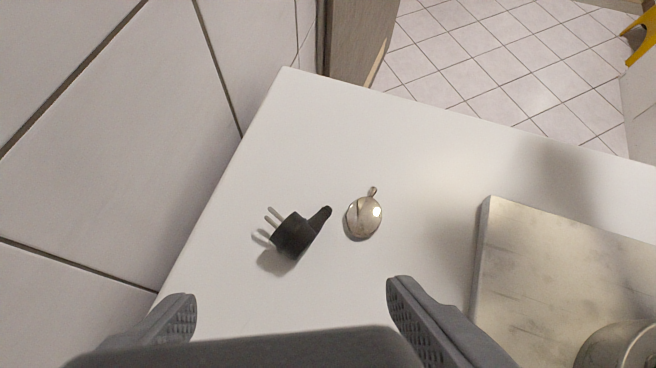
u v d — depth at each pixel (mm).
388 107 398
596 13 1850
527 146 380
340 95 404
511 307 279
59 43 168
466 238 325
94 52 190
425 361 99
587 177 363
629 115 1473
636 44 1742
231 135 395
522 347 265
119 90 214
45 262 198
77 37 177
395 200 341
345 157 363
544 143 382
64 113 182
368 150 368
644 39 1593
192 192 345
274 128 377
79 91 187
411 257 314
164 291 291
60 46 169
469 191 350
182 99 282
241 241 315
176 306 120
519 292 285
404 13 1783
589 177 364
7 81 151
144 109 241
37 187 179
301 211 331
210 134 346
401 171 357
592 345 256
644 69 1453
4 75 149
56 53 168
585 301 284
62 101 179
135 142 242
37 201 182
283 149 364
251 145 365
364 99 402
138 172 255
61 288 215
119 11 197
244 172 349
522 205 324
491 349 82
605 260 301
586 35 1759
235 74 360
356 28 809
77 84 185
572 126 1469
